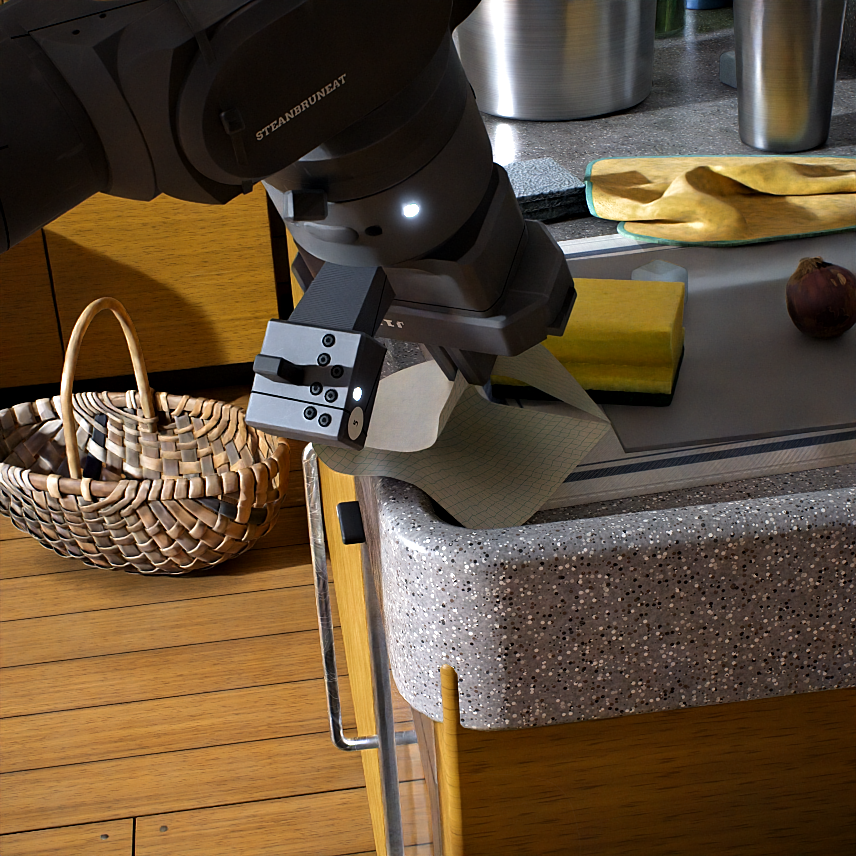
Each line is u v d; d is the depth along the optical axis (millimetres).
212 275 2943
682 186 1164
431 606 778
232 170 550
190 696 2285
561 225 1182
